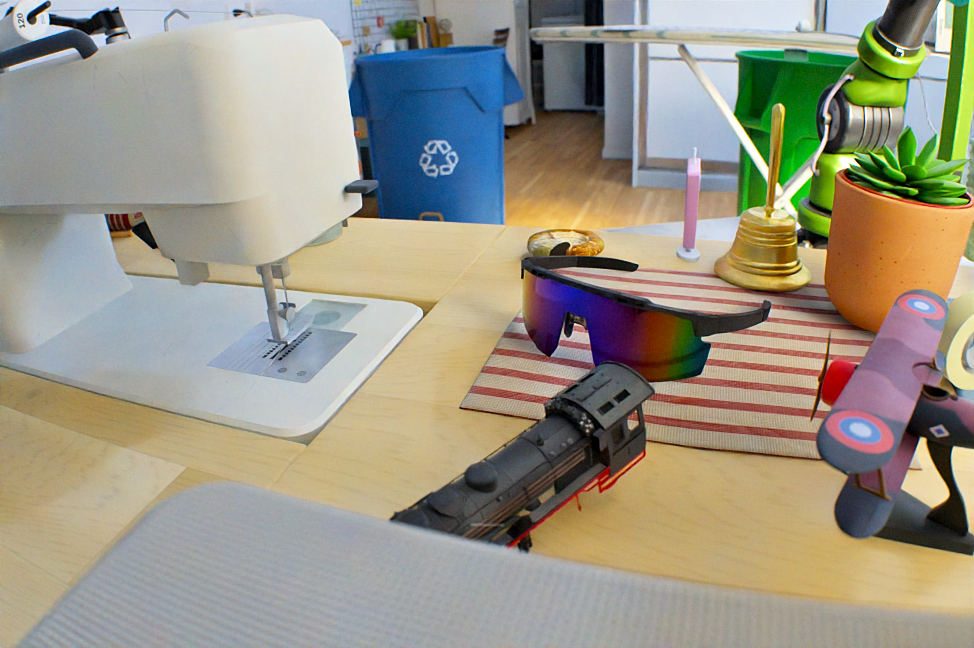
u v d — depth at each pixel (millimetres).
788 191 1712
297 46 328
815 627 98
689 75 3132
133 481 305
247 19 311
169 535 126
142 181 320
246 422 351
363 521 131
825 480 280
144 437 340
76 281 489
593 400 268
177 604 110
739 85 2001
